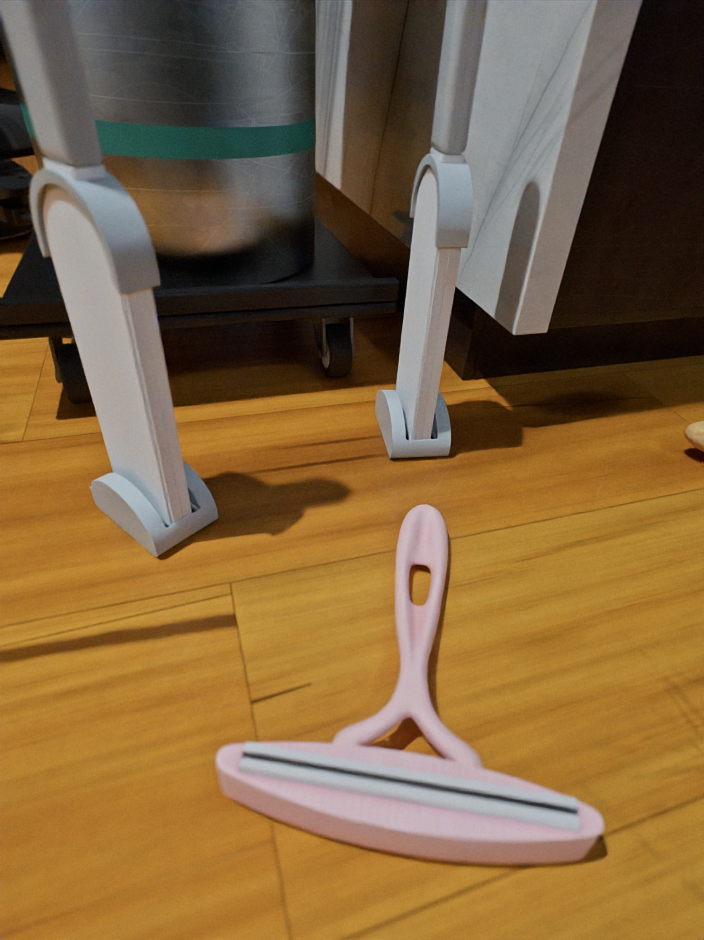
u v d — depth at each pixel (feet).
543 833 0.672
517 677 0.941
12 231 2.475
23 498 1.209
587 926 0.678
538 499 1.319
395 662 0.949
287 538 1.166
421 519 1.173
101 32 1.137
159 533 1.071
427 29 1.519
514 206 1.259
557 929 0.674
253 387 1.646
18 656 0.912
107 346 0.913
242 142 1.322
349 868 0.708
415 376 1.305
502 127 1.257
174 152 1.276
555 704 0.905
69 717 0.838
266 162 1.389
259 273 1.538
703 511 1.323
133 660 0.920
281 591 1.055
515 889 0.702
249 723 0.849
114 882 0.683
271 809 0.716
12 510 1.178
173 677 0.901
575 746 0.852
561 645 0.997
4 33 1.244
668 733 0.878
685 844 0.756
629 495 1.354
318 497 1.275
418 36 1.574
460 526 1.229
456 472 1.382
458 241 1.077
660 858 0.741
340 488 1.305
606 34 0.992
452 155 1.045
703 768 0.838
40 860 0.696
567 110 1.055
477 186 1.394
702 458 1.502
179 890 0.680
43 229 0.868
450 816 0.680
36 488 1.237
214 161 1.314
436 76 1.509
